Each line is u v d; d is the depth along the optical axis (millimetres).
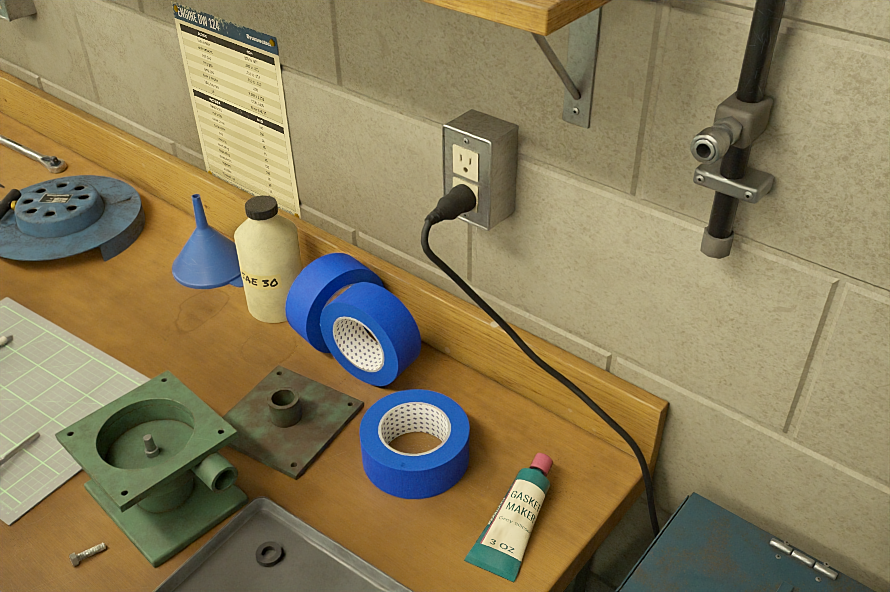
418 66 951
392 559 904
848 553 897
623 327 946
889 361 758
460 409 1005
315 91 1089
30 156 1570
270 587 876
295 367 1136
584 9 579
